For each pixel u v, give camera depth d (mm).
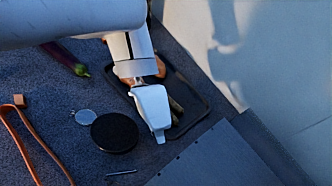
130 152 501
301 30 404
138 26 245
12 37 157
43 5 154
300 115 540
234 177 267
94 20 185
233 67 585
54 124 448
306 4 370
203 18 542
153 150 528
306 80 465
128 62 315
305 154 622
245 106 660
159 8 627
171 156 544
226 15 491
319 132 535
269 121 632
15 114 422
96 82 514
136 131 457
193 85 623
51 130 442
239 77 595
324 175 627
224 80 645
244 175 274
